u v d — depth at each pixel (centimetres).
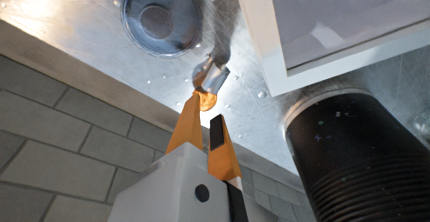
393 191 12.3
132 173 125.5
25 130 101.2
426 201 11.5
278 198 221.9
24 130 101.0
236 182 11.1
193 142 10.3
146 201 7.0
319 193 15.7
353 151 14.7
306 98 19.5
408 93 19.7
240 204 8.3
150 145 147.4
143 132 150.1
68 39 14.5
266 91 18.7
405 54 16.6
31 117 106.3
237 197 8.5
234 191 8.6
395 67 17.5
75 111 124.0
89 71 125.2
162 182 7.0
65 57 118.0
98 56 15.5
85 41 14.6
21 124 101.6
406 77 18.3
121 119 143.4
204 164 9.3
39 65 121.0
